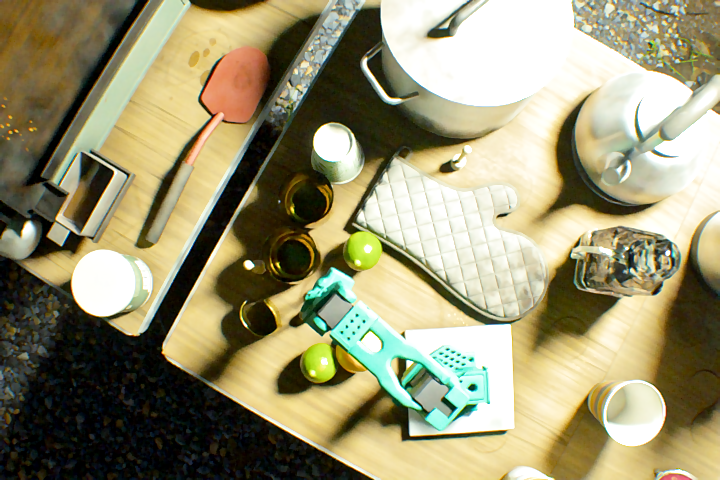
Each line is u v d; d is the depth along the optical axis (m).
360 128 0.969
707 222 0.923
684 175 0.842
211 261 0.965
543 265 0.929
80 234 0.884
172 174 0.974
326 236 0.962
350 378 0.949
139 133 0.979
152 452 1.685
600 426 0.934
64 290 0.969
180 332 0.960
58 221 0.886
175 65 0.983
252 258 0.963
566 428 0.936
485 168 0.961
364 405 0.947
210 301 0.961
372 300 0.955
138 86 0.983
